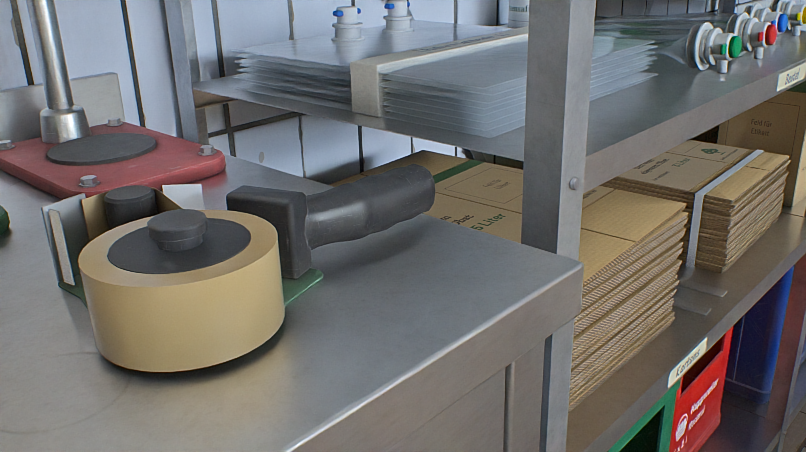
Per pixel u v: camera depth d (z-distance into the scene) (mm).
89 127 781
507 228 884
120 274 375
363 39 922
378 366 388
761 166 1221
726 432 1451
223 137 1039
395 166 1121
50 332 430
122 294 366
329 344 409
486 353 433
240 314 385
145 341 373
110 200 479
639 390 856
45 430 345
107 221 501
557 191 595
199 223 398
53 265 481
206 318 374
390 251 523
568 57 554
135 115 935
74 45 860
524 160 609
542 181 602
